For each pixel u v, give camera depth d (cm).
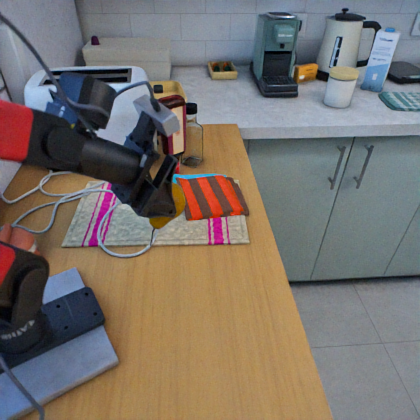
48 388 41.3
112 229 64.5
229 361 45.5
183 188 71.6
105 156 45.7
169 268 57.8
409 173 125.0
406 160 121.2
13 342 41.4
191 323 49.8
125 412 40.6
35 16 95.1
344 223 138.6
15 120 32.5
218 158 85.8
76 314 48.1
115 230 64.3
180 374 44.1
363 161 120.0
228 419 40.1
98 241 62.0
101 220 66.5
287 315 51.1
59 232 64.3
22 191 74.0
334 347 145.7
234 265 58.5
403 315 158.3
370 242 147.1
